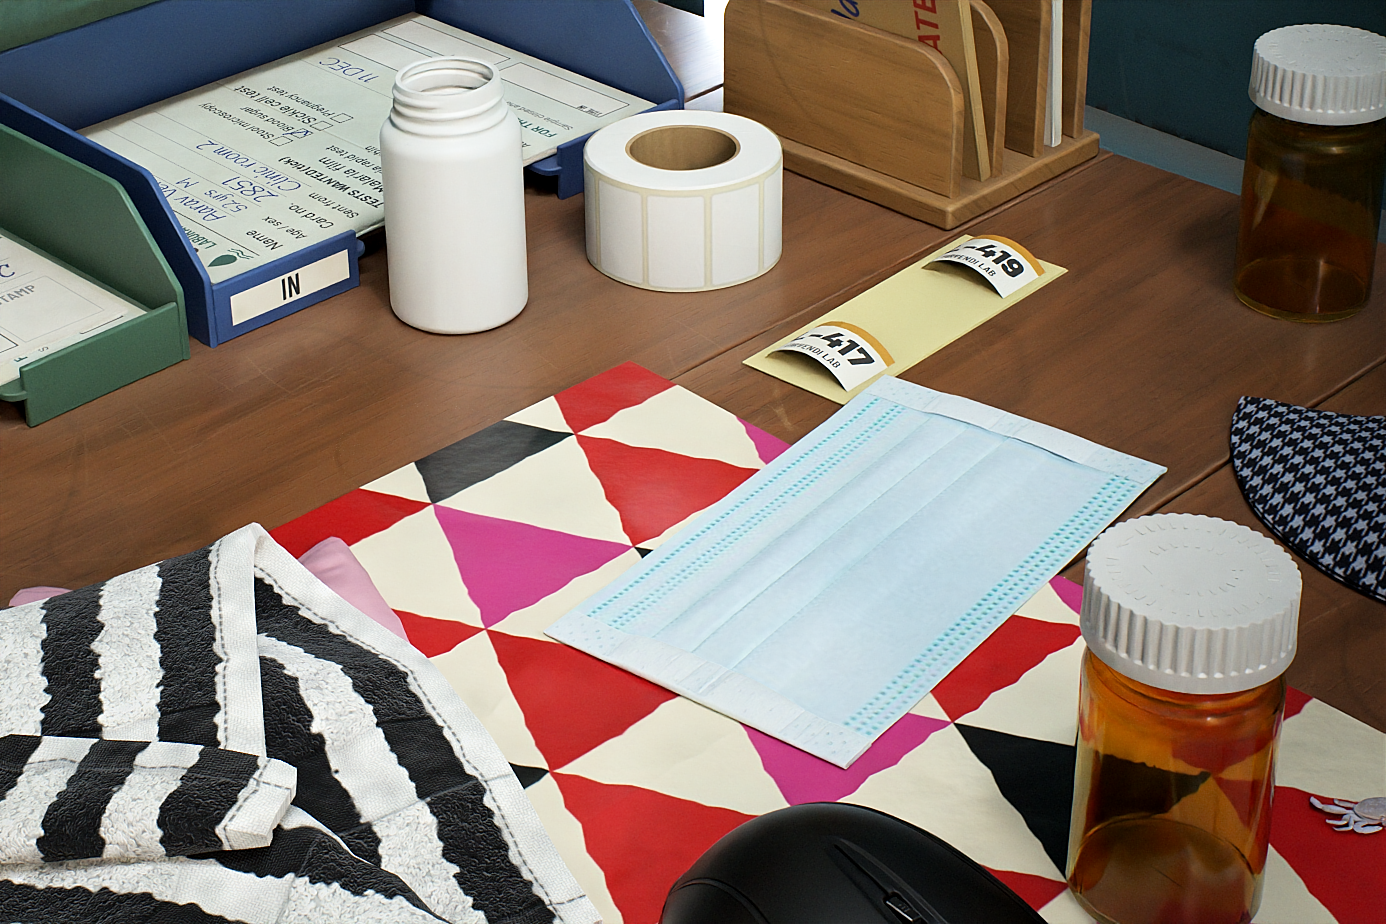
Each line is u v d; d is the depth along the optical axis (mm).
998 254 856
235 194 912
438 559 720
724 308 850
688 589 697
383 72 1009
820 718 640
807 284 862
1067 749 627
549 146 935
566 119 956
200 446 786
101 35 972
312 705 626
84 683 626
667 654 665
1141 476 734
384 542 729
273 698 626
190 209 902
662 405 791
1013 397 787
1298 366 794
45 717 619
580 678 665
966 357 811
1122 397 783
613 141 881
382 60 1020
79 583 721
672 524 729
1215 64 1069
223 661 626
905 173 906
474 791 607
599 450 768
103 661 631
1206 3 1063
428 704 635
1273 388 783
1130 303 838
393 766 614
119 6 1021
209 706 611
